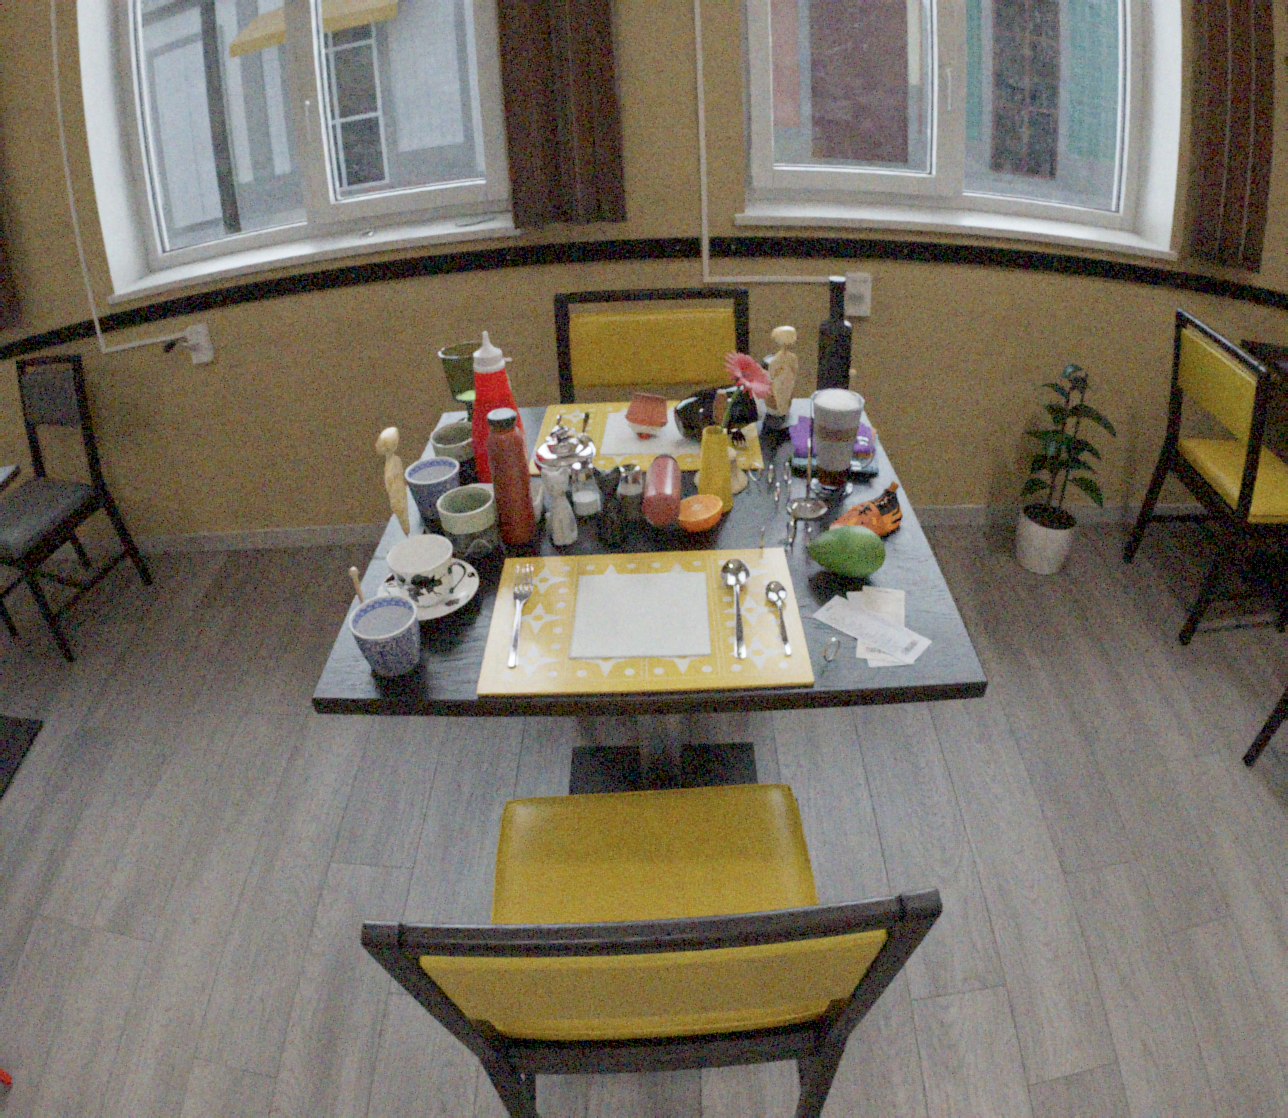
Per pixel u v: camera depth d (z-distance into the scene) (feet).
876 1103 3.686
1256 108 5.137
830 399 3.904
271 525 8.429
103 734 6.162
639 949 1.842
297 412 7.649
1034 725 5.978
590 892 3.384
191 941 4.553
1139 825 5.036
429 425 7.767
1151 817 5.074
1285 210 5.967
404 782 5.838
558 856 3.542
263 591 7.885
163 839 5.268
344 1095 3.760
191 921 4.690
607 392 7.582
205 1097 3.588
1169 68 5.491
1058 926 4.486
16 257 6.346
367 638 3.022
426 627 3.418
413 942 1.828
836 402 3.878
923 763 5.779
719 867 3.467
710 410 4.458
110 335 7.017
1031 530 7.362
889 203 7.135
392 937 1.836
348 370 7.406
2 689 6.606
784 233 6.670
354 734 6.246
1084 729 5.880
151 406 7.532
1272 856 4.529
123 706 6.471
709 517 3.810
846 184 6.979
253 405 7.585
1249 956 3.916
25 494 6.940
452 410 7.678
